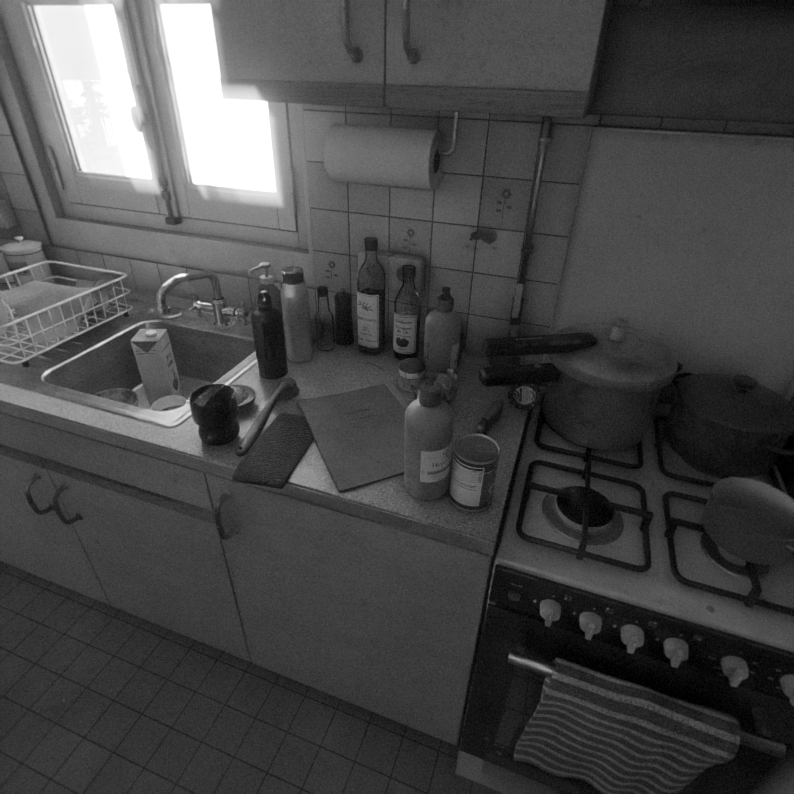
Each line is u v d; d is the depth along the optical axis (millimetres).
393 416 1063
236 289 1478
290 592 1140
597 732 809
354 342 1356
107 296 1406
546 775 1085
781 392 1051
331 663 1243
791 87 863
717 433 904
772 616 740
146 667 1502
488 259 1180
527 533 862
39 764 1289
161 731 1360
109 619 1629
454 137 970
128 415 1046
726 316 1018
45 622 1615
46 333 1307
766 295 977
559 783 1084
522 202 1091
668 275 1018
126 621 1624
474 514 840
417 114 1074
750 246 948
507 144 1045
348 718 1398
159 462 1055
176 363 1489
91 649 1544
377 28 746
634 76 928
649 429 1125
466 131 1058
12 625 1604
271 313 1112
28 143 1483
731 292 995
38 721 1373
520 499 930
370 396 1126
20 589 1713
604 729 798
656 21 879
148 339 1255
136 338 1258
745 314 1005
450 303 1077
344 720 1393
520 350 925
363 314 1239
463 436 842
